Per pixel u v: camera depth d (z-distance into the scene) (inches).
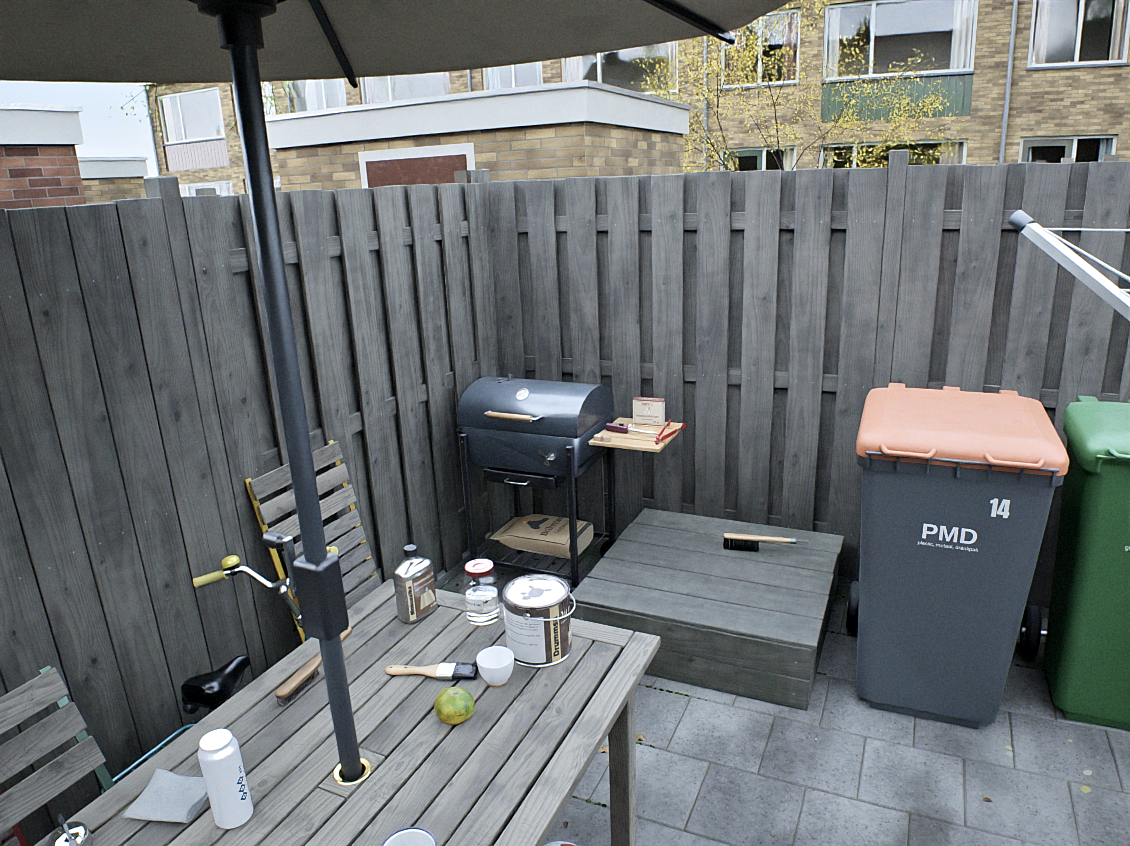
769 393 130.81
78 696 78.14
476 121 198.76
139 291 80.81
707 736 100.17
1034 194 105.92
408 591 74.50
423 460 132.45
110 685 81.50
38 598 73.54
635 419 128.38
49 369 72.73
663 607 111.56
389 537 125.54
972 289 112.91
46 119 181.02
